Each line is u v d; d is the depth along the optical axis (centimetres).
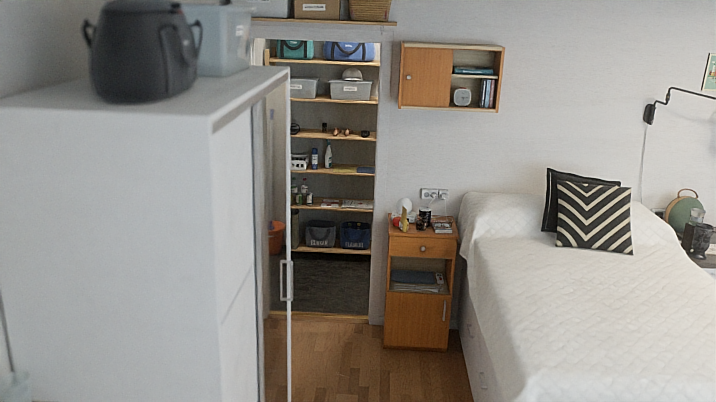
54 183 148.0
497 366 263.0
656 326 251.1
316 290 488.7
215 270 153.6
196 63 172.2
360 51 489.2
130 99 150.5
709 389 214.8
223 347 178.5
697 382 216.6
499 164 396.7
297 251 563.5
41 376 167.0
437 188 404.2
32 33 170.7
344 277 513.6
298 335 422.0
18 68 165.0
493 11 365.8
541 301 268.1
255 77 214.6
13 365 169.2
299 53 494.5
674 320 256.5
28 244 153.8
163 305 157.7
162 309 158.1
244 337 206.9
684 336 244.3
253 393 227.5
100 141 143.9
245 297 205.5
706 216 401.3
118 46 145.0
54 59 182.7
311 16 353.4
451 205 407.6
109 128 142.8
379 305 434.2
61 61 186.7
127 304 158.2
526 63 374.8
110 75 146.2
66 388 167.9
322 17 353.5
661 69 372.1
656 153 389.2
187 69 170.9
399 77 369.6
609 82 376.1
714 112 379.0
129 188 147.5
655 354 230.9
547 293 277.0
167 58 155.3
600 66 373.3
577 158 392.8
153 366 164.1
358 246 545.8
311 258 549.2
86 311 159.5
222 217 170.3
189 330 159.8
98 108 145.8
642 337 241.9
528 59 374.0
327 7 351.5
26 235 153.0
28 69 169.6
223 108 152.8
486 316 293.9
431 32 371.6
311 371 381.4
